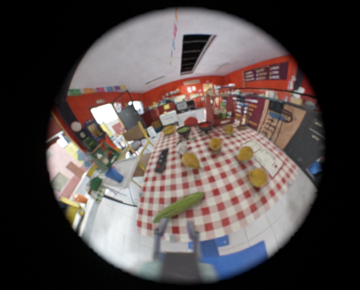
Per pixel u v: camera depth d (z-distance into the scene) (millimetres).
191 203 141
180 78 3140
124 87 1345
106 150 438
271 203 63
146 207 160
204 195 171
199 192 168
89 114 606
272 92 455
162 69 1563
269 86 825
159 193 203
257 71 877
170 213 122
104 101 1008
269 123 800
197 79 3352
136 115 1879
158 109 2366
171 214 123
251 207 91
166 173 270
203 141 381
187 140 405
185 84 3576
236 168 205
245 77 1625
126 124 2033
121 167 341
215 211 125
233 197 137
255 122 1222
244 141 293
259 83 1158
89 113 599
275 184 91
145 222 115
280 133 578
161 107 2335
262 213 61
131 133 520
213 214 120
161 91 3710
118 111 1706
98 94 713
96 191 193
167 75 2247
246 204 105
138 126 491
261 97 744
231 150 277
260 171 117
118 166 359
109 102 1219
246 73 1420
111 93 1203
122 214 494
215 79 3302
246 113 1443
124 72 790
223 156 266
